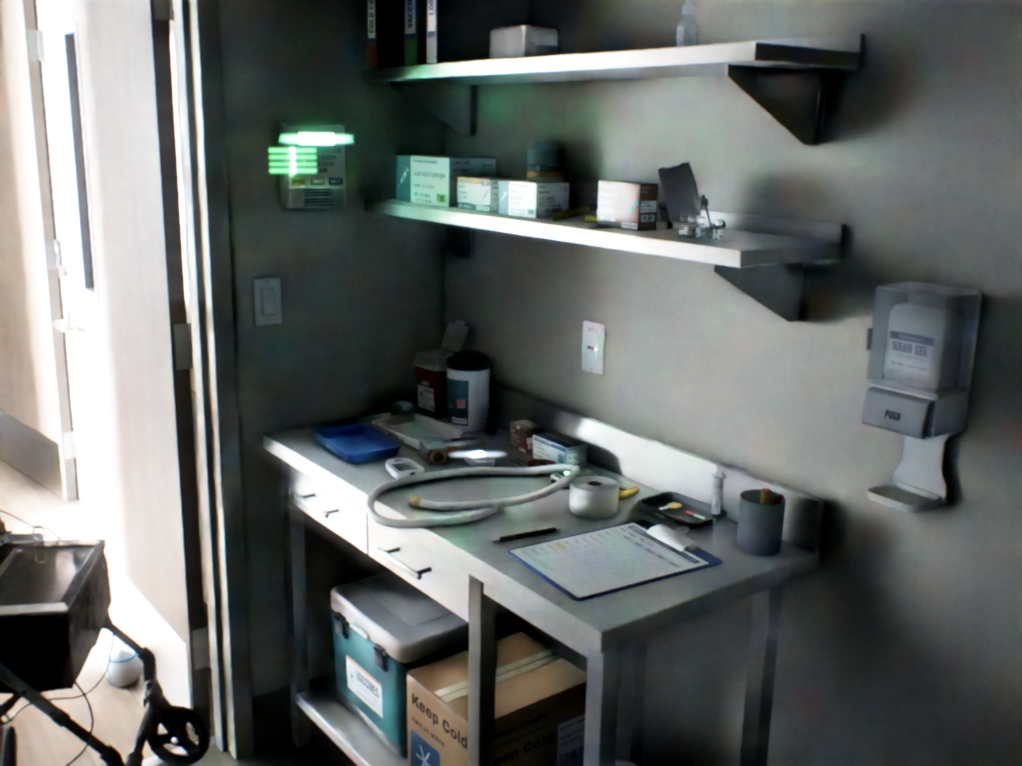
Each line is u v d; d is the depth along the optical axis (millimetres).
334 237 2532
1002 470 1571
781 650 1972
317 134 2399
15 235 4334
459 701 2138
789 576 1807
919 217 1626
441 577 1960
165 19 2318
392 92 2549
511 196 2133
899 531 1729
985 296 1556
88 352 3100
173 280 2451
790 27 1773
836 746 1896
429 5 2150
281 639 2674
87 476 3310
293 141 2368
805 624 1917
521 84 2382
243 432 2489
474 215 2137
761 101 1656
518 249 2473
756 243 1684
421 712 2224
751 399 1951
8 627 2066
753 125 1863
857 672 1836
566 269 2338
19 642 2029
